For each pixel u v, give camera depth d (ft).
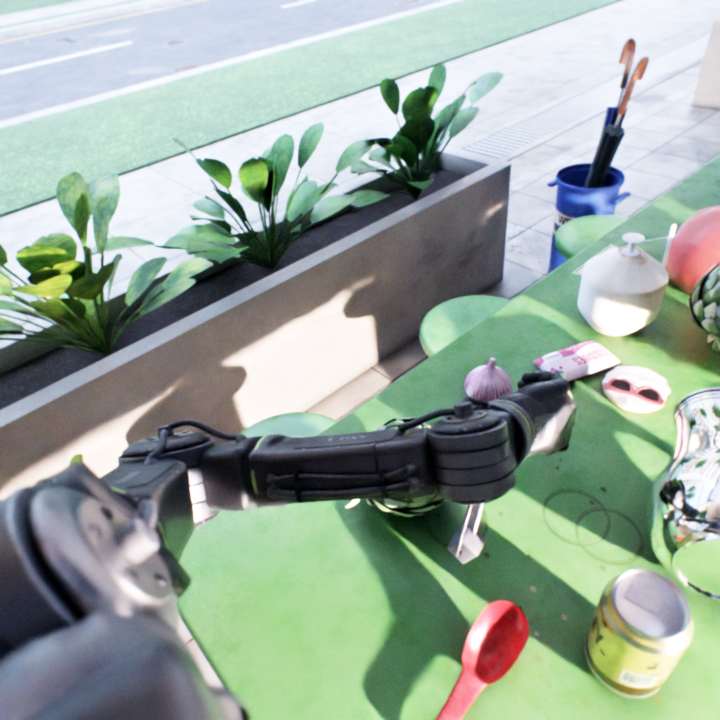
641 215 3.665
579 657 1.646
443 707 1.542
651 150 10.563
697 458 1.648
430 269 6.463
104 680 0.454
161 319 5.173
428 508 1.925
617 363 2.602
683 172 9.690
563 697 1.571
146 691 0.443
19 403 4.105
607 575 1.829
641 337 2.727
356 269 5.638
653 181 9.539
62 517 0.707
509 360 2.696
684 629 1.326
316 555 1.994
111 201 4.625
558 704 1.559
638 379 2.454
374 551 1.982
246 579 1.949
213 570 1.989
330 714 1.598
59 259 4.055
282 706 1.627
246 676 1.701
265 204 5.140
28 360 4.890
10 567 0.626
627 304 2.542
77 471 0.948
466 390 2.468
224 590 1.926
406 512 2.023
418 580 1.882
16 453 4.091
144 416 4.700
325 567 1.954
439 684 1.629
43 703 0.521
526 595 1.805
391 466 1.482
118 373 4.361
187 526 1.386
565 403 1.830
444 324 4.609
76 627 0.600
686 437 1.814
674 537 1.586
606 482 2.105
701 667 1.593
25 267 4.087
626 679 1.457
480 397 2.413
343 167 5.238
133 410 4.601
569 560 1.882
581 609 1.753
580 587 1.807
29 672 0.542
